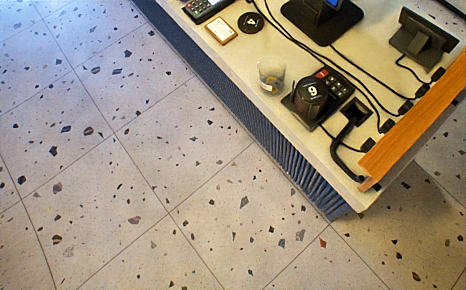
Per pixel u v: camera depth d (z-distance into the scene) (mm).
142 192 1771
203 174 1815
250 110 1467
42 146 1905
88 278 1567
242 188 1774
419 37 1068
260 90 1060
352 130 987
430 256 1582
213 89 1903
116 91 2082
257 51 1136
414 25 1068
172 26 1699
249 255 1611
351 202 955
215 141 1907
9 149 1900
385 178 915
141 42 2268
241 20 1185
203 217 1704
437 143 1872
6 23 2385
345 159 945
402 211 1695
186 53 1867
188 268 1584
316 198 1543
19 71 2172
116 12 2408
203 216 1707
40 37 2313
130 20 2367
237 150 1878
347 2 1214
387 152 790
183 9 1214
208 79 1828
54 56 2227
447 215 1675
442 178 1773
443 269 1554
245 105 1488
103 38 2292
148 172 1825
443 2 2372
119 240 1649
